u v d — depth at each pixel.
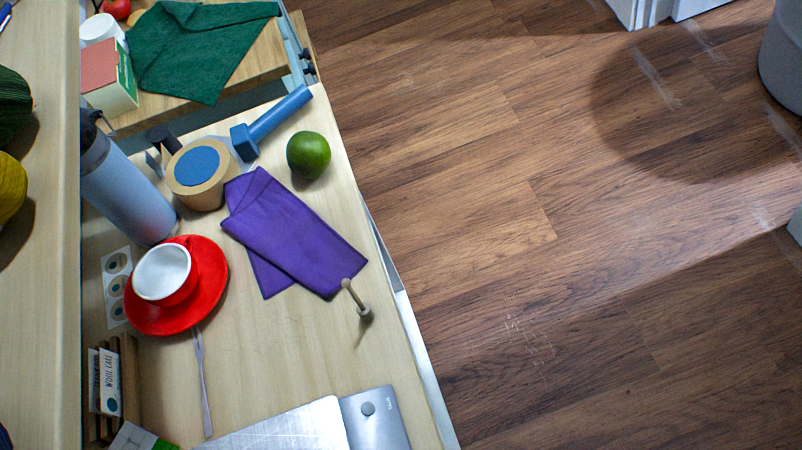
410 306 1.729
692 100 2.028
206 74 1.221
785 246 1.717
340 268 0.908
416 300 1.856
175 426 0.837
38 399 0.357
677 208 1.841
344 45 2.501
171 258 0.946
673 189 1.875
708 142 1.935
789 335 1.596
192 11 1.310
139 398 0.863
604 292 1.753
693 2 2.145
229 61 1.226
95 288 0.984
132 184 0.895
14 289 0.403
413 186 2.073
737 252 1.735
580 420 1.591
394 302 0.869
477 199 1.997
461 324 1.789
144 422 0.849
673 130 1.983
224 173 0.984
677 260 1.758
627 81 2.121
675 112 2.017
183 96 1.201
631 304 1.719
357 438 0.751
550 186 1.967
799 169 1.827
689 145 1.943
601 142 2.014
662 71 2.113
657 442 1.529
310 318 0.879
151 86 1.234
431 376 1.614
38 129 0.481
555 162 2.010
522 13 2.392
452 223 1.969
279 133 1.077
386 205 2.055
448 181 2.055
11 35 0.555
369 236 0.930
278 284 0.917
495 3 2.451
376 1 2.602
